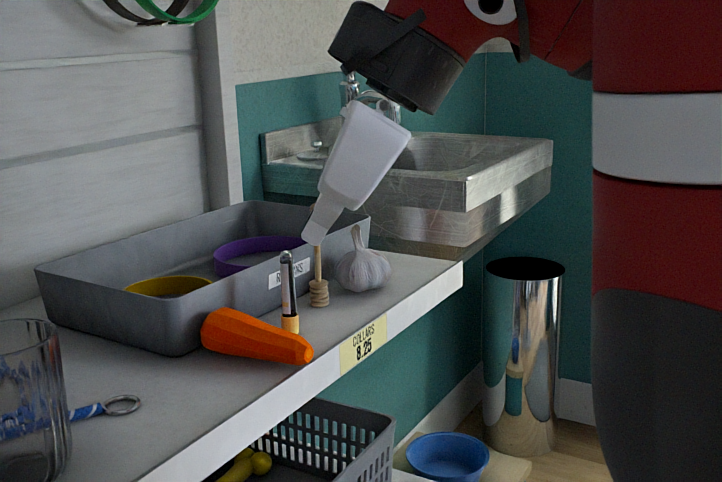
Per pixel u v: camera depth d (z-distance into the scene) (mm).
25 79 824
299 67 1306
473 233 1119
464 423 2145
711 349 271
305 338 733
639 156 275
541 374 1907
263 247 998
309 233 638
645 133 271
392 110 1314
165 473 526
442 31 614
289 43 1277
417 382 1881
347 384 1581
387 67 619
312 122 1346
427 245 1130
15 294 844
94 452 546
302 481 1057
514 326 1876
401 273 912
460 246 1101
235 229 1020
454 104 1877
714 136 254
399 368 1784
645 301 284
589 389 2094
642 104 270
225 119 1052
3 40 797
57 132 866
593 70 302
